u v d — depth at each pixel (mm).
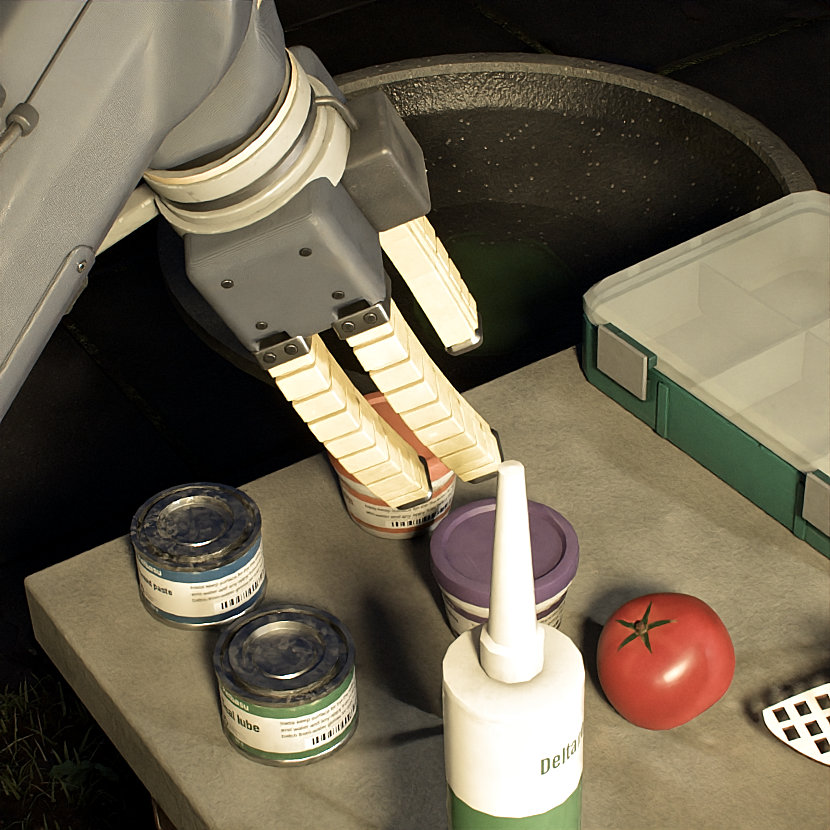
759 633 1038
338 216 690
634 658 960
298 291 701
